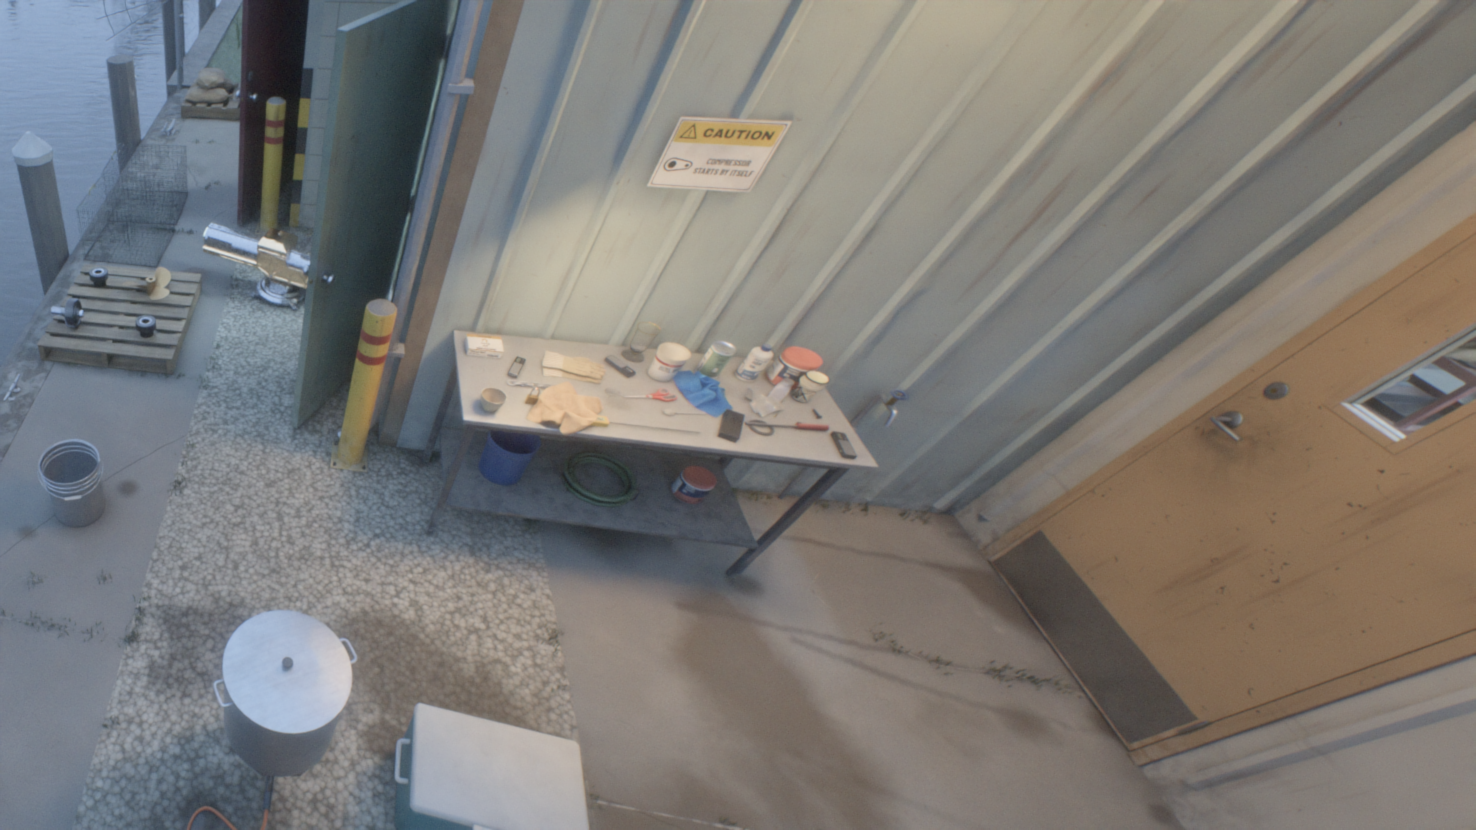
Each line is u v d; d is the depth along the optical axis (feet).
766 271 8.772
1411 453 6.526
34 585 10.496
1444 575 6.253
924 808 8.010
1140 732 8.264
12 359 14.464
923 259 8.290
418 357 10.843
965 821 7.903
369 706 9.035
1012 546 9.992
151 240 17.820
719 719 8.795
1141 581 8.444
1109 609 8.732
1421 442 6.476
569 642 9.599
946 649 9.378
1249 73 6.511
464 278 9.693
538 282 9.511
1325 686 6.870
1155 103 6.807
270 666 6.845
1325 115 6.618
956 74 6.955
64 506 10.834
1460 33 6.048
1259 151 6.886
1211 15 6.279
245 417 13.014
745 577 10.261
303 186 17.320
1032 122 7.114
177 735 8.836
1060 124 7.023
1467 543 6.153
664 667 9.305
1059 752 8.404
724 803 8.104
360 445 11.677
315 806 8.199
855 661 9.292
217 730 8.867
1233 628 7.582
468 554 10.684
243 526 11.187
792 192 7.983
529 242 9.124
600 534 10.885
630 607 9.959
